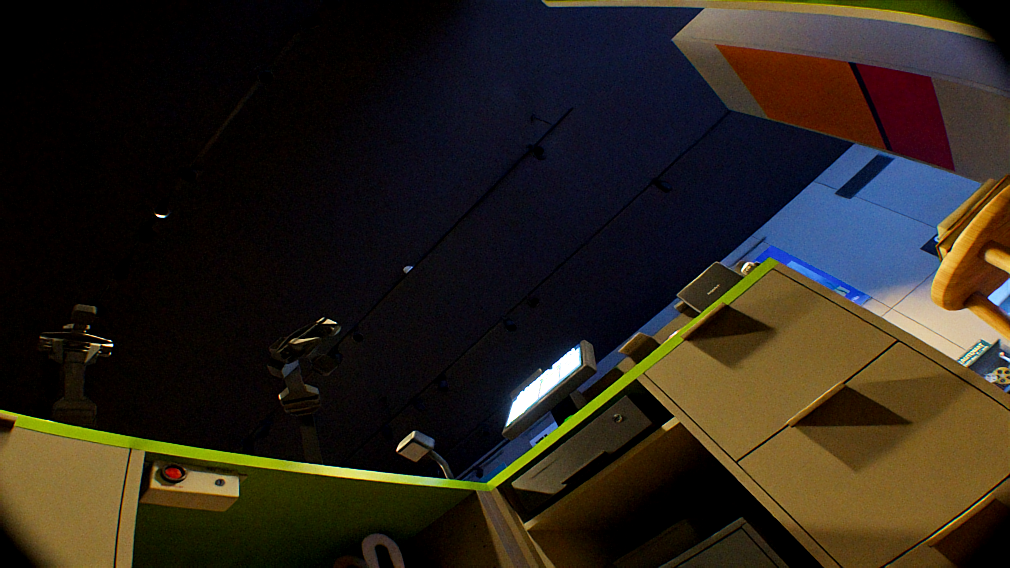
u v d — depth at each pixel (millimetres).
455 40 3734
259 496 937
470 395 6753
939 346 4519
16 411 4398
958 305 711
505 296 5749
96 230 3677
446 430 7100
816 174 6275
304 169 3998
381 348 5604
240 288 4494
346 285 4885
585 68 4256
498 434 7653
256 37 3239
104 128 3242
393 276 5011
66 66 2878
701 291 1172
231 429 5615
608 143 4861
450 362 6168
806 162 6054
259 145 3745
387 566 1283
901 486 696
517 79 4119
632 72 4432
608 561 1216
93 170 3392
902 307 4930
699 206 5893
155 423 5155
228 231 4105
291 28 3282
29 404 4411
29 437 636
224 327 4700
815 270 5754
